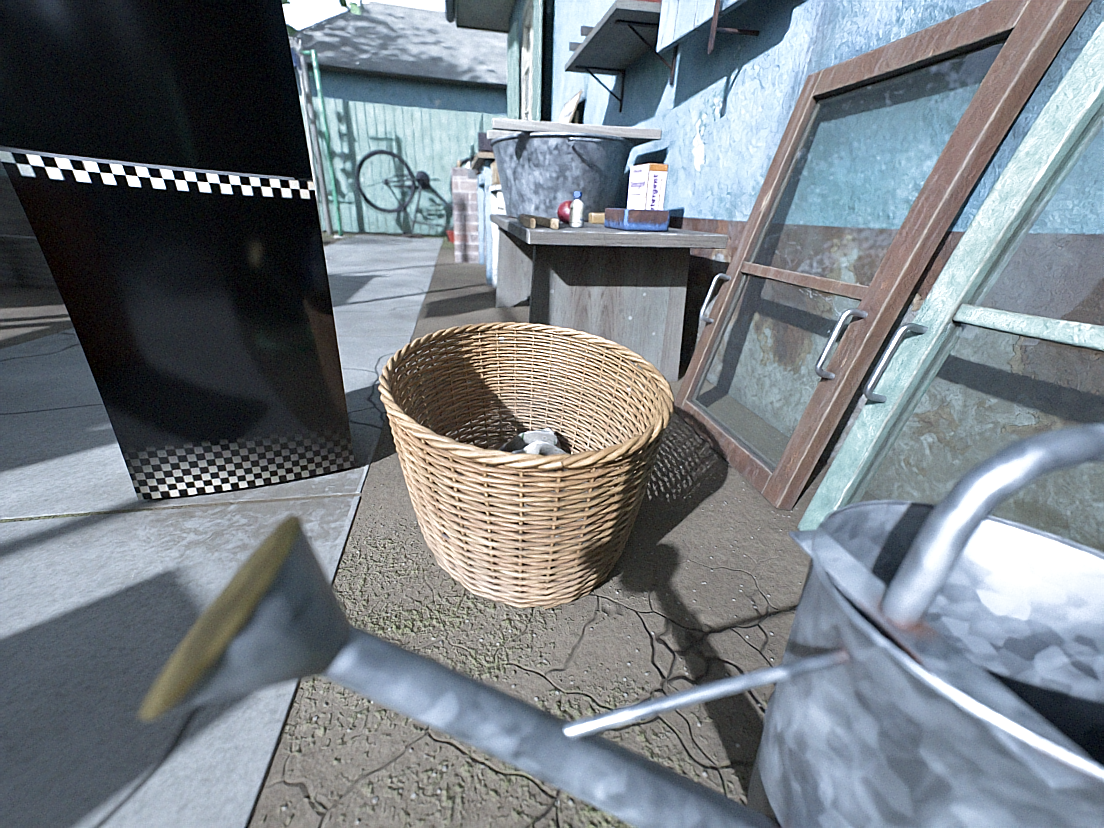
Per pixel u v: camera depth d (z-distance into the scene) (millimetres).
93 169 633
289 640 187
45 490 830
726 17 1344
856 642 278
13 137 608
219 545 711
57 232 647
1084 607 348
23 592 630
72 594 626
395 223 6650
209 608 212
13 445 965
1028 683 381
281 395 807
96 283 674
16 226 2243
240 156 678
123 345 708
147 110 629
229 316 736
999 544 372
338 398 855
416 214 6283
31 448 956
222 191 682
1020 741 221
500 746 243
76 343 1564
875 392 705
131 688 513
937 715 246
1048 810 228
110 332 699
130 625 582
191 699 172
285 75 675
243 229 707
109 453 946
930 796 258
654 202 1457
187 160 657
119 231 660
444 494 546
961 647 407
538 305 1307
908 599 268
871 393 678
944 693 238
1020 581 370
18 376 1289
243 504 804
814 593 320
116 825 412
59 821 417
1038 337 548
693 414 1141
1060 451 240
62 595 624
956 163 670
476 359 977
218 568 668
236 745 461
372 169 6367
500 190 2378
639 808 281
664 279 1341
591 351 926
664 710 271
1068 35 640
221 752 456
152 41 612
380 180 6429
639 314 1367
